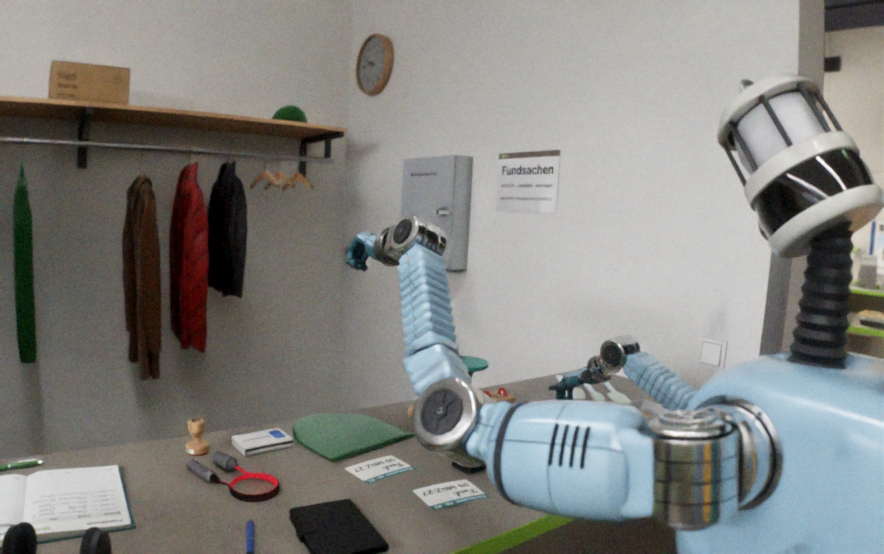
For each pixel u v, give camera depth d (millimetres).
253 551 707
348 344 3119
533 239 1990
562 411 579
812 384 519
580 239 1823
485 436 635
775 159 583
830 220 551
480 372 2243
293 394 3080
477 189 2217
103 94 2022
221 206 2399
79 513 734
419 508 871
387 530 800
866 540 432
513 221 2066
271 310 2945
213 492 867
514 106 2034
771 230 611
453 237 2223
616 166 1696
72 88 1946
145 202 2054
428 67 2443
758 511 537
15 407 2252
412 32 2532
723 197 1425
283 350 3014
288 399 3066
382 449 1092
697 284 1498
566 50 1824
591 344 1802
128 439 2576
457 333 2350
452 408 666
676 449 489
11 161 2129
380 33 2755
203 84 2574
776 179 587
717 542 577
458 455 668
